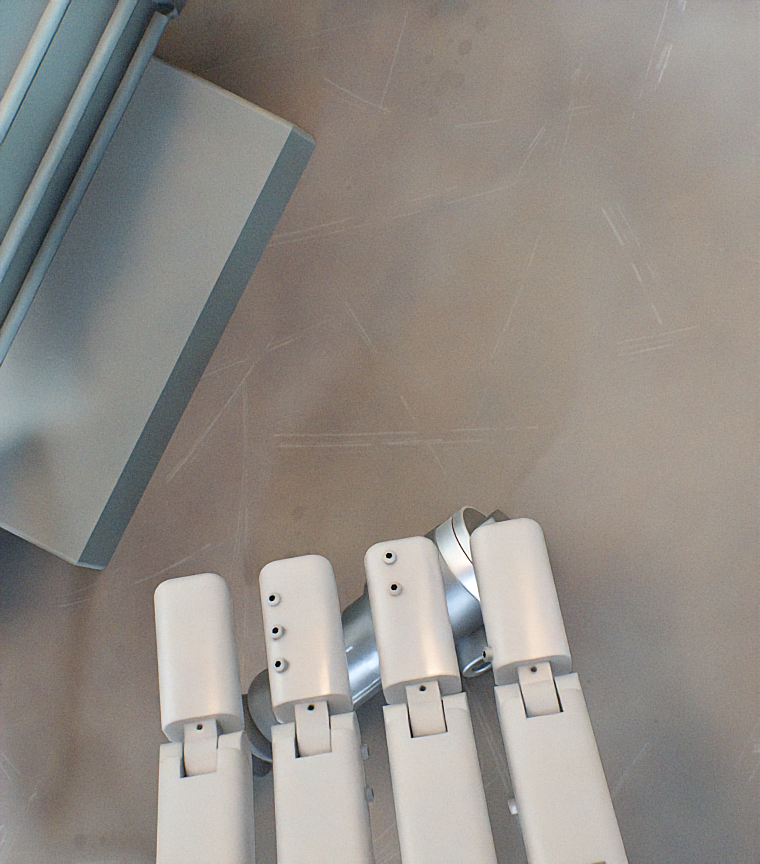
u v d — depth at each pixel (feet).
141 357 1.345
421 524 1.210
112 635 1.367
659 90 1.176
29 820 1.373
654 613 1.084
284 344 1.330
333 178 1.340
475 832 0.758
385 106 1.325
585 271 1.177
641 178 1.168
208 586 0.883
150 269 1.341
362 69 1.349
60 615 1.408
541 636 0.844
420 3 1.329
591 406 1.148
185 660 0.859
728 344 1.098
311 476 1.281
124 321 1.345
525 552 0.873
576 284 1.179
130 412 1.348
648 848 1.049
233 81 1.435
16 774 1.395
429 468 1.217
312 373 1.305
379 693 1.197
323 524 1.263
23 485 1.358
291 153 1.340
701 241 1.128
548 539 1.144
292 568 0.883
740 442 1.076
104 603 1.381
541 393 1.175
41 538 1.358
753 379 1.081
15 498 1.359
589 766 0.780
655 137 1.169
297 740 0.830
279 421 1.314
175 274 1.340
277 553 1.283
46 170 1.203
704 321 1.112
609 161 1.187
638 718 1.073
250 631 1.281
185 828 0.786
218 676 0.852
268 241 1.366
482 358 1.212
